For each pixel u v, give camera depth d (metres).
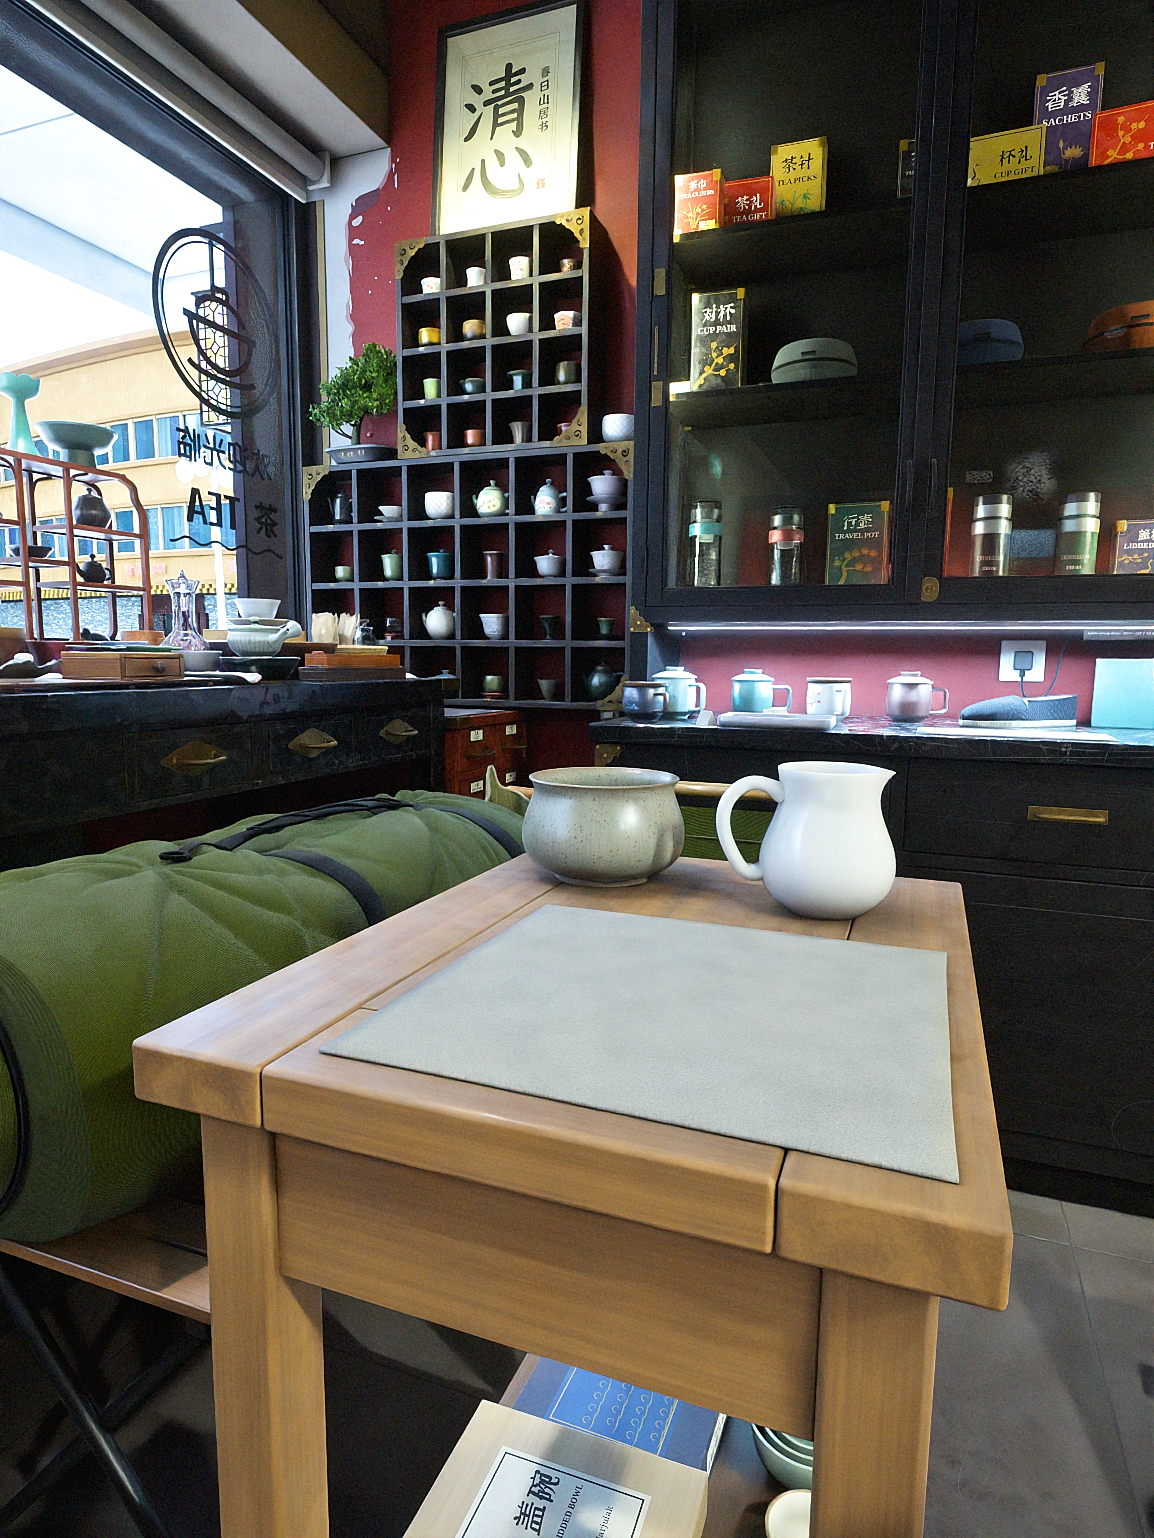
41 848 1.079
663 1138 0.312
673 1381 0.338
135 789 1.140
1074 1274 1.327
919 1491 0.302
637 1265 0.337
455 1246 0.367
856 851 0.554
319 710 1.478
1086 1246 1.390
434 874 1.041
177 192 3.642
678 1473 0.557
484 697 2.308
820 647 1.996
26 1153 0.671
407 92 2.190
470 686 2.249
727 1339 0.327
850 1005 0.428
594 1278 0.345
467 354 2.143
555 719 2.249
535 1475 0.554
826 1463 0.313
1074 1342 1.194
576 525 2.074
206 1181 0.405
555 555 2.126
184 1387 1.104
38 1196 0.675
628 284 2.052
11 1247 0.722
